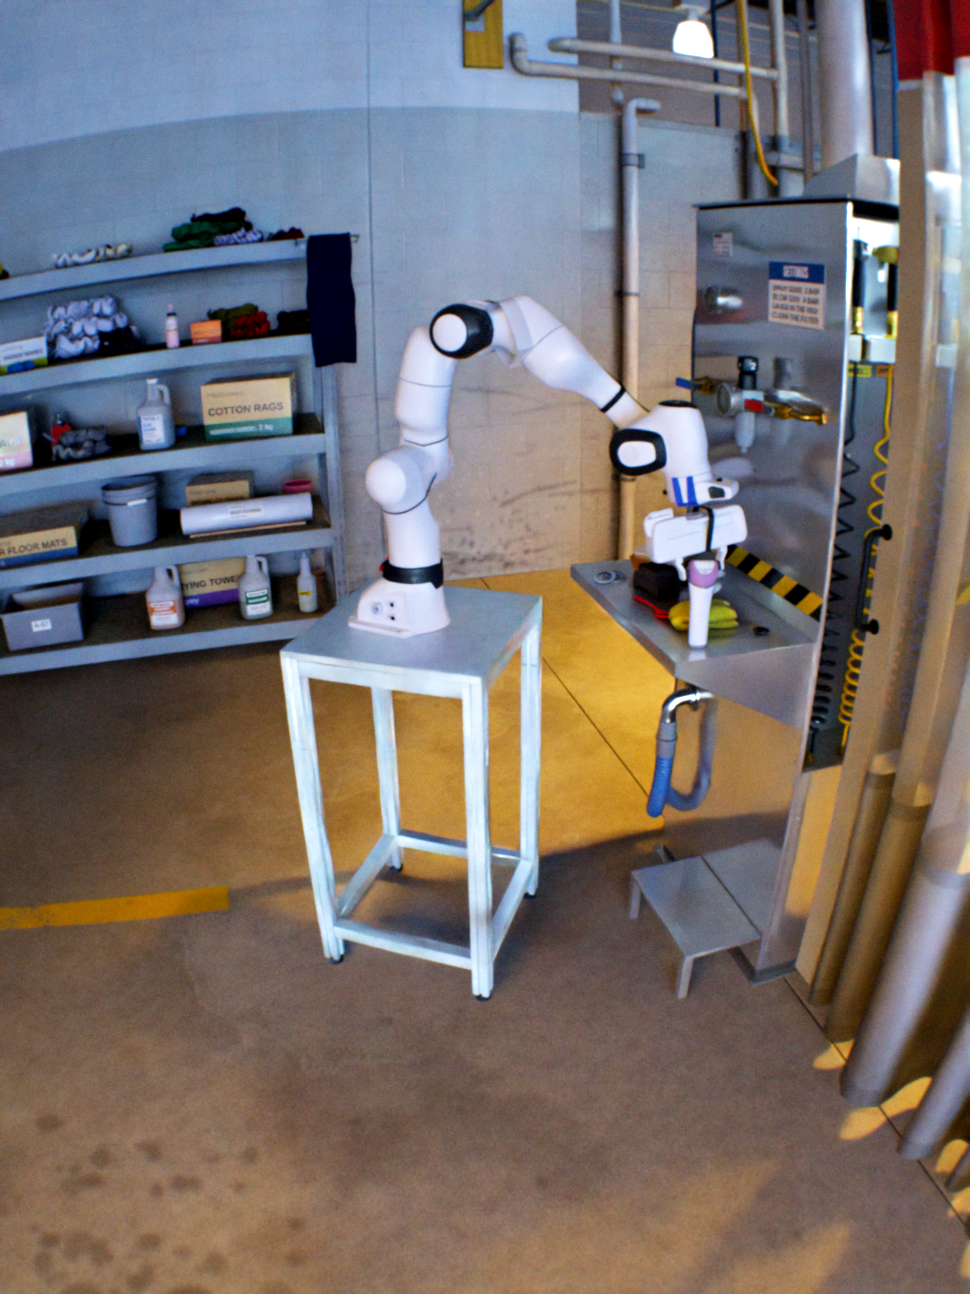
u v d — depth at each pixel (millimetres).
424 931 2283
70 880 2426
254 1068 1826
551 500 4732
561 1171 1575
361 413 4287
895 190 1316
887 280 1457
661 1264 1348
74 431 3407
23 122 3225
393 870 2513
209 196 3657
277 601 4080
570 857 2570
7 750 3126
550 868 2525
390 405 4309
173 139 3490
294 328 3452
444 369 1663
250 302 3922
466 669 1715
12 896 2332
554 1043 1911
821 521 1615
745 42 1720
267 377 3558
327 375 3482
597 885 2447
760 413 1770
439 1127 1690
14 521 3647
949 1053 1311
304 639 1861
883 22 9616
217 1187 1510
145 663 3857
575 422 4593
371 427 4328
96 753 3122
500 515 4692
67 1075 1742
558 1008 2015
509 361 1608
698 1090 1752
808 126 1606
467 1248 1406
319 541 3754
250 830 2702
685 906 2125
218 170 3615
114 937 2210
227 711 3432
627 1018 1974
